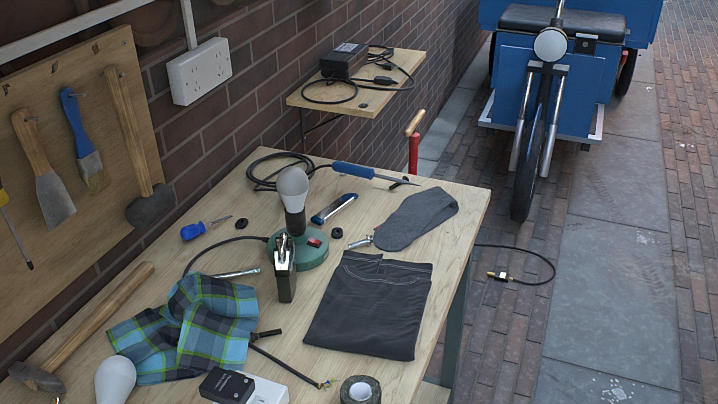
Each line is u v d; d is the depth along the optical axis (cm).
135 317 97.9
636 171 292.3
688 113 348.8
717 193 275.2
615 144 316.3
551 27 226.2
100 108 95.7
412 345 90.6
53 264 92.7
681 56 431.9
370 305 100.0
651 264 231.9
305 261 107.9
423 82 300.5
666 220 256.9
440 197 126.5
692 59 426.6
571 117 257.0
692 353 192.8
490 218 259.9
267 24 143.6
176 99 114.6
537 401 178.5
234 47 132.1
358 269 108.7
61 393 86.0
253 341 93.6
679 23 501.8
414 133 221.3
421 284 103.8
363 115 154.2
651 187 279.7
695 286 220.5
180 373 89.1
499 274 225.6
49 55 87.6
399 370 89.5
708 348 194.5
